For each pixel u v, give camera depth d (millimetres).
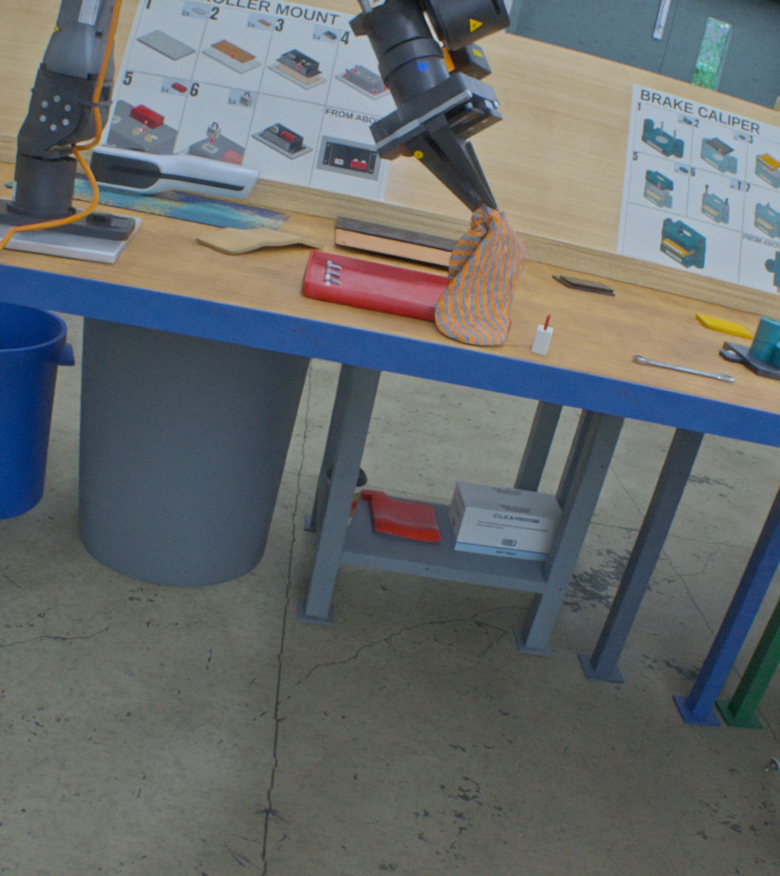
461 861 1345
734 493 3132
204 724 1516
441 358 778
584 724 1740
